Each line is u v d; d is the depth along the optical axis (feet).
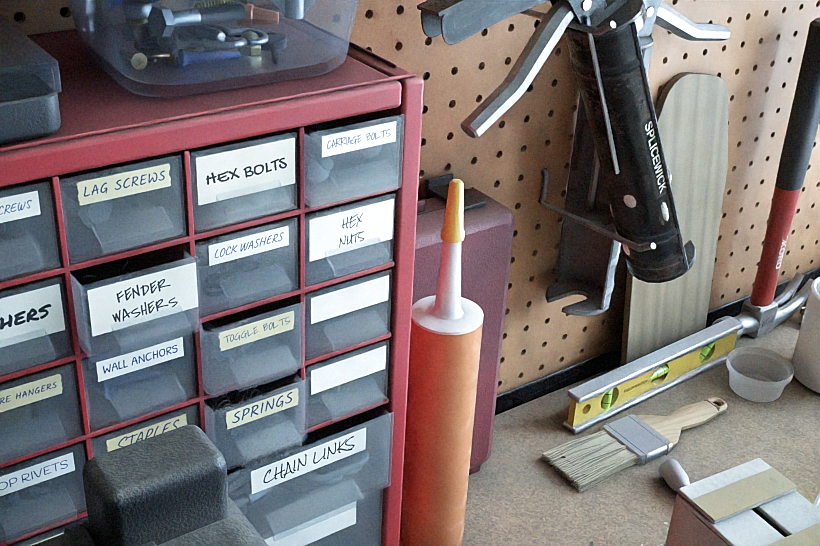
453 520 2.554
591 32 2.259
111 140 1.512
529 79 2.268
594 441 3.058
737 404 3.299
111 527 1.236
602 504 2.862
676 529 2.306
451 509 2.530
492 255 2.594
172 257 1.743
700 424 3.177
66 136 1.484
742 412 3.263
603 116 2.452
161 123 1.560
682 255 2.726
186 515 1.288
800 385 3.408
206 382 1.845
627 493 2.906
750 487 2.289
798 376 3.407
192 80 1.731
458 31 2.094
